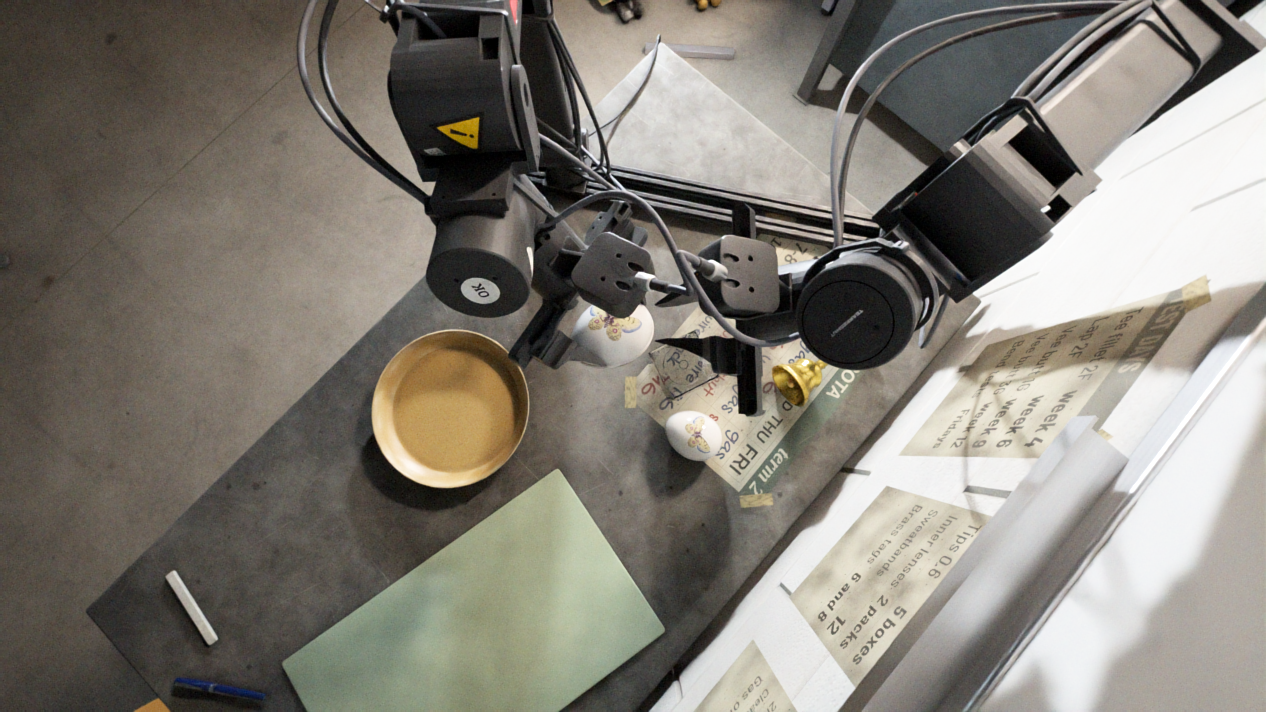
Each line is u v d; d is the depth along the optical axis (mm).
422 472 747
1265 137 523
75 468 1524
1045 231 259
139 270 1615
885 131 1654
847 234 787
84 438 1537
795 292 344
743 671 575
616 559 736
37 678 1436
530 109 304
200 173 1663
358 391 780
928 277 261
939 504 505
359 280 1601
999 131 268
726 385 774
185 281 1608
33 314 1598
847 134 1655
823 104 1672
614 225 434
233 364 1565
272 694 717
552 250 366
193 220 1638
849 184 1628
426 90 264
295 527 751
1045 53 1113
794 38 1709
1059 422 448
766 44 1707
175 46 1735
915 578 451
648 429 766
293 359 1565
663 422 766
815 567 620
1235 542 254
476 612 727
